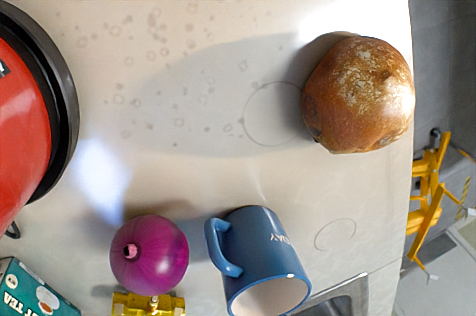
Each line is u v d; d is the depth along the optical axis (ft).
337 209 1.065
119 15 0.559
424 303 6.179
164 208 0.882
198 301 1.222
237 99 0.735
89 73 0.613
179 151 0.783
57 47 0.554
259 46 0.669
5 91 0.401
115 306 0.957
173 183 0.837
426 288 6.455
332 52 0.672
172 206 0.884
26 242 0.841
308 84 0.705
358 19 0.673
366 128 0.633
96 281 1.016
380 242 1.286
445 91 4.571
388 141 0.707
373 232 1.219
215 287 1.183
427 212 3.789
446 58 4.176
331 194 1.010
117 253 0.707
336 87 0.623
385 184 1.052
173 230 0.782
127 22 0.572
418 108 4.649
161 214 0.893
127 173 0.785
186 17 0.596
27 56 0.484
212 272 1.117
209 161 0.822
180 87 0.685
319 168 0.927
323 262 1.256
